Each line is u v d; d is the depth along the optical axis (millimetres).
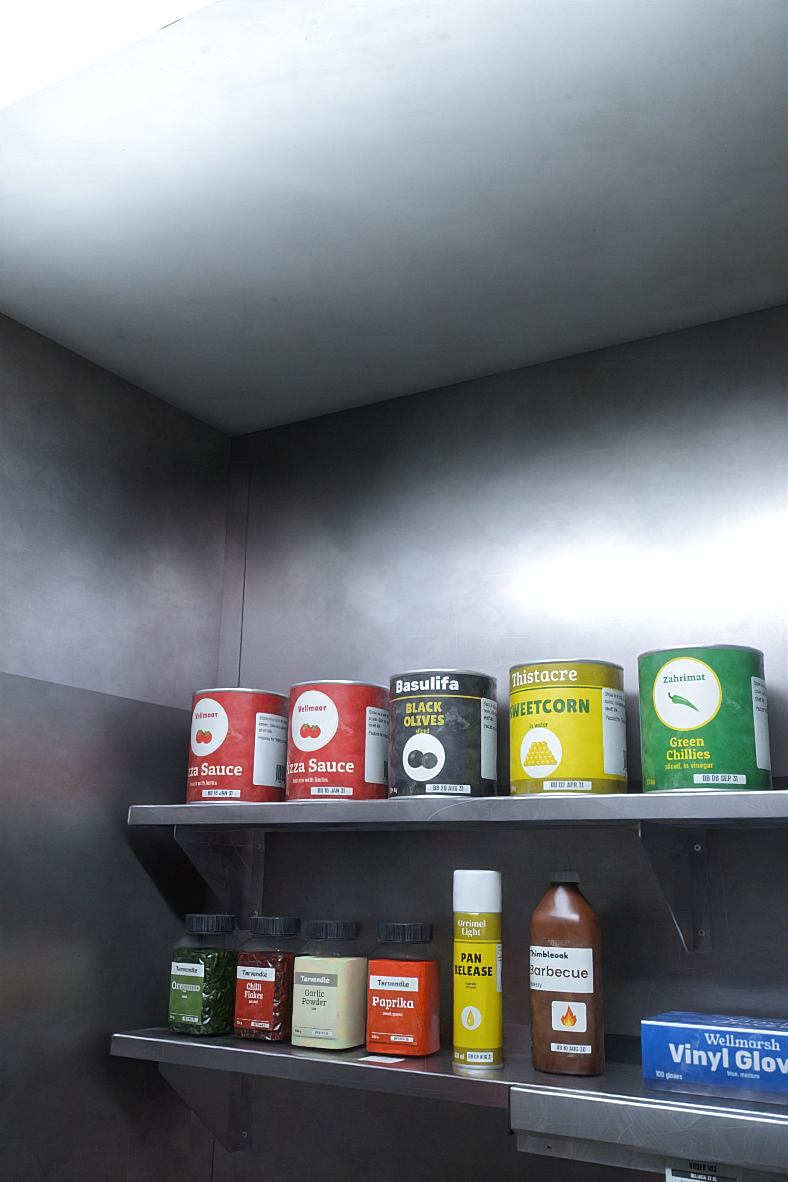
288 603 1911
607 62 1111
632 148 1239
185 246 1450
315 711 1606
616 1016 1458
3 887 1515
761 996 1371
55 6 952
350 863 1726
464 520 1761
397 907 1665
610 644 1583
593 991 1352
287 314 1619
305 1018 1498
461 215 1370
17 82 1031
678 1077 1235
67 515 1697
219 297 1576
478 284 1527
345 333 1672
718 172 1278
